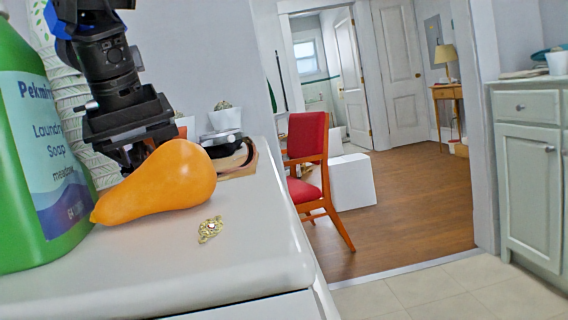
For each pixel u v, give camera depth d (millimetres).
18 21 864
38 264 239
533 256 1352
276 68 4515
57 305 183
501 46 1532
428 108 4693
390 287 1628
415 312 1409
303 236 217
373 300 1557
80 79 497
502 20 1513
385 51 4558
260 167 457
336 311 322
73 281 206
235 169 444
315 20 6770
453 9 1602
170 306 184
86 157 499
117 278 200
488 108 1552
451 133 4057
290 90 4570
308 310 137
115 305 183
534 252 1343
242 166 455
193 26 897
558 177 1154
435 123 4579
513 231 1471
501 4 1500
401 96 4669
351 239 2232
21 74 245
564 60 1125
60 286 201
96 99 372
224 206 308
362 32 4482
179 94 922
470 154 1740
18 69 243
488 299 1369
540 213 1281
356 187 2737
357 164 2708
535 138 1239
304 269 185
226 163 523
